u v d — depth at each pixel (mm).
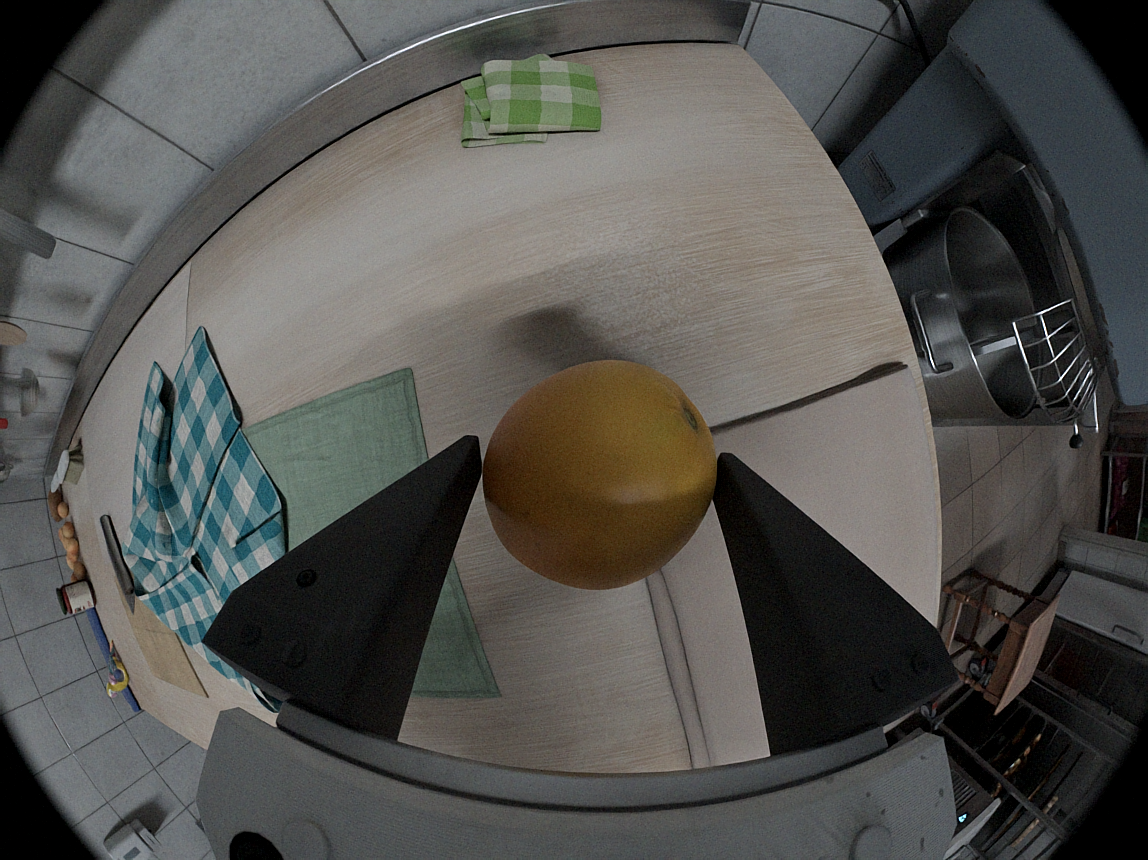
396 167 229
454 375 226
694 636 204
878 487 202
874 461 202
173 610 241
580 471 74
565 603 224
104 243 130
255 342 237
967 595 846
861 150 326
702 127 216
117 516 261
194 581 238
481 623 227
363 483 229
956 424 613
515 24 177
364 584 50
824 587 53
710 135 216
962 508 989
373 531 62
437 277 227
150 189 138
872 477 203
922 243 306
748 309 216
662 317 219
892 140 262
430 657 228
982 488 979
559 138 222
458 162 226
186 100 92
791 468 206
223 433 228
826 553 61
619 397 78
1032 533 938
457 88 226
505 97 191
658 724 221
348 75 170
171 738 413
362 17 127
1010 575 953
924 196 273
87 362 214
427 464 84
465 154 226
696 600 205
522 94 194
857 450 203
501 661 227
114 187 94
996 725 580
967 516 986
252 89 134
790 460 206
